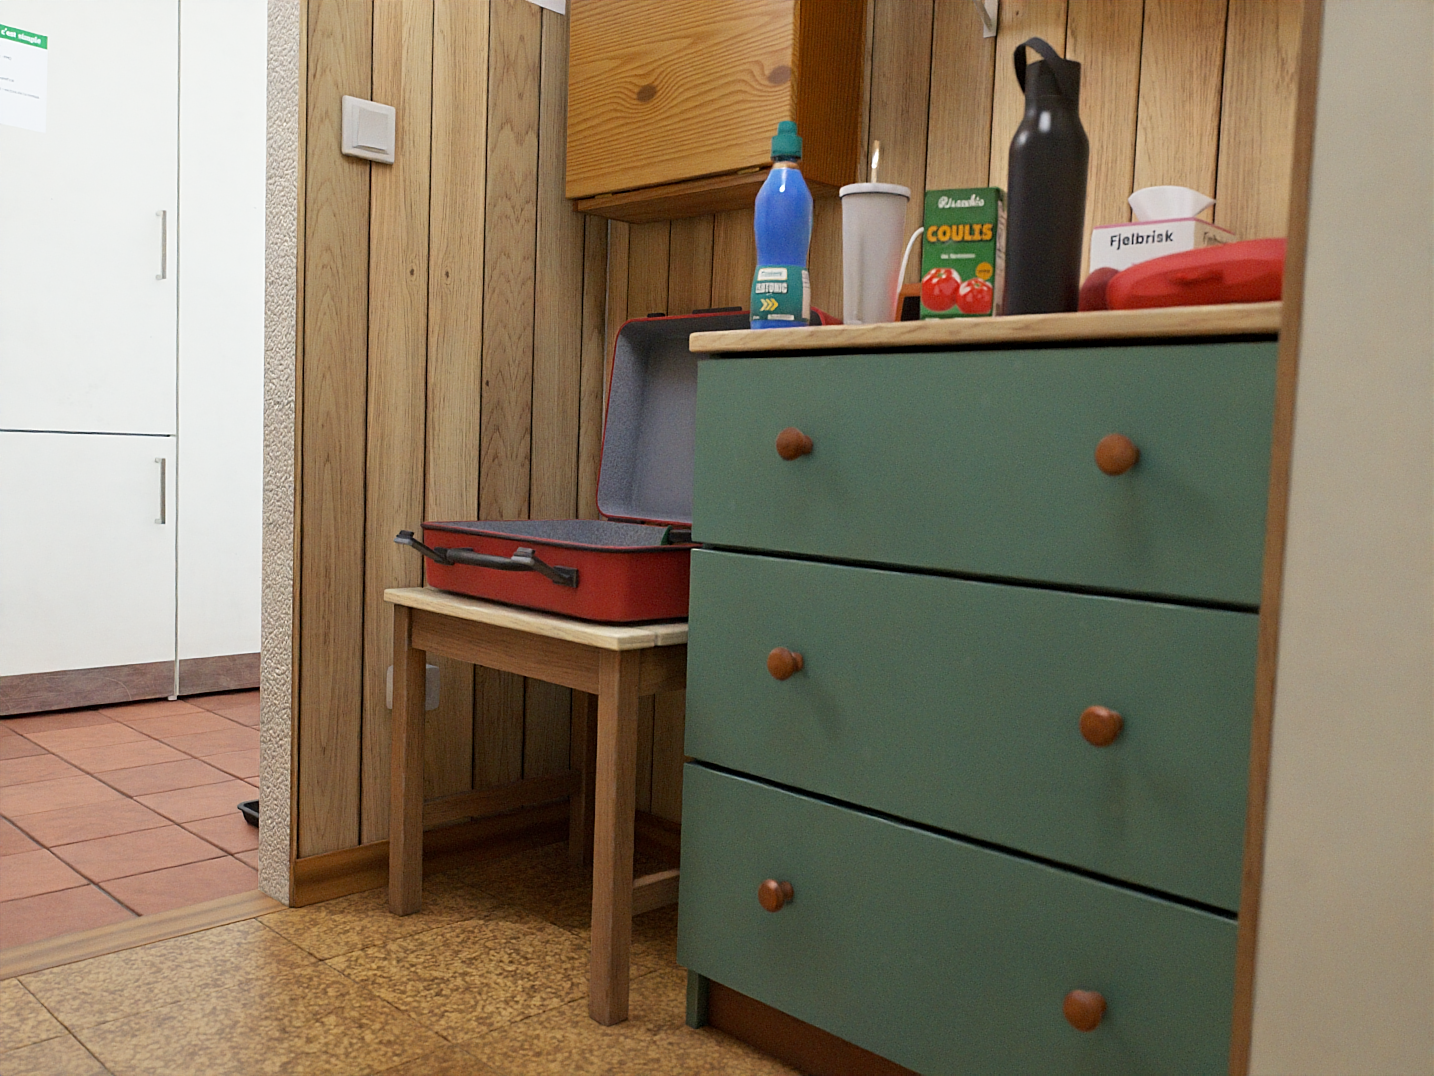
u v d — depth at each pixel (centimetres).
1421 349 72.7
